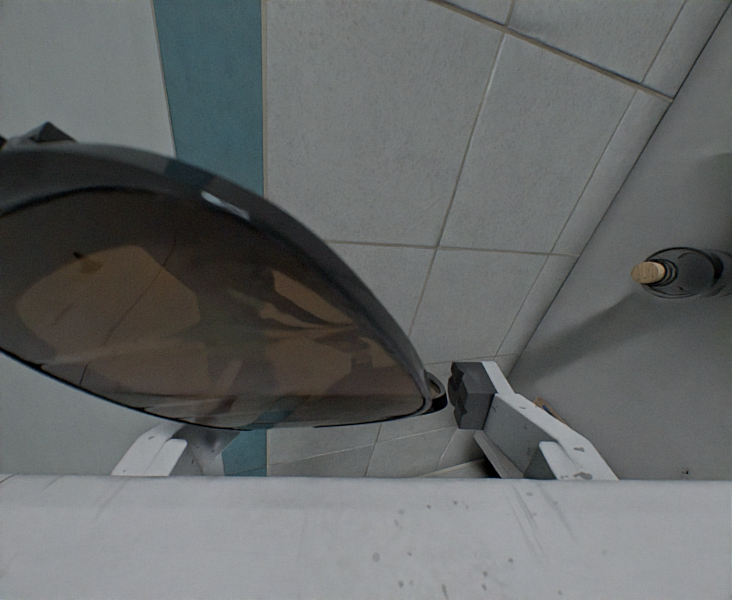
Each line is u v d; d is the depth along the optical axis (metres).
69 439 0.262
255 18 0.147
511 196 0.257
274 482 0.056
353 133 0.190
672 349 0.259
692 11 0.218
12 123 0.148
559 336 0.356
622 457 0.297
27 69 0.140
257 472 0.363
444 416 0.438
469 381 0.092
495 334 0.364
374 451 0.428
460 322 0.330
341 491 0.055
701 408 0.242
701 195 0.239
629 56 0.221
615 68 0.223
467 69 0.191
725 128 0.226
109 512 0.051
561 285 0.352
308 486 0.056
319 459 0.393
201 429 0.081
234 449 0.325
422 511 0.051
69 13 0.135
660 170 0.263
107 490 0.055
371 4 0.158
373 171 0.207
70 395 0.239
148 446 0.070
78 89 0.149
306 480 0.057
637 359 0.283
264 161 0.184
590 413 0.324
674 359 0.258
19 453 0.254
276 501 0.053
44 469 0.272
